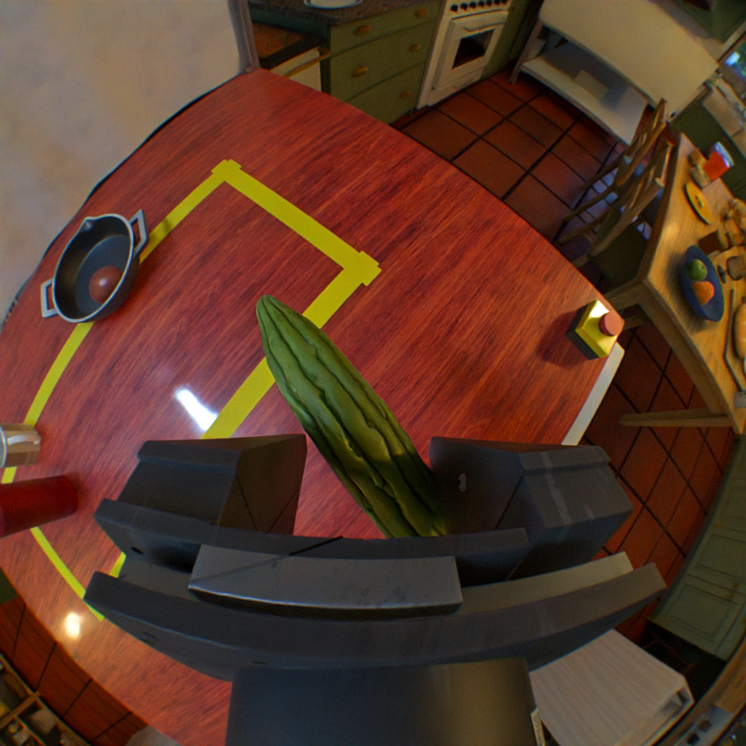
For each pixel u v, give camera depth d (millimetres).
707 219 809
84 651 333
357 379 144
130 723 896
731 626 638
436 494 140
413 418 464
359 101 1146
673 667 964
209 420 440
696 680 692
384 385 467
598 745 432
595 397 495
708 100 1260
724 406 728
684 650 1002
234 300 466
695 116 1569
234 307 465
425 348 479
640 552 1371
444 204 516
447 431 465
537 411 480
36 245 413
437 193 519
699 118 1544
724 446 1531
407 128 1602
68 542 379
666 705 526
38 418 405
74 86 250
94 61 243
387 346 474
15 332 418
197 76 467
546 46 1690
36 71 156
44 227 408
